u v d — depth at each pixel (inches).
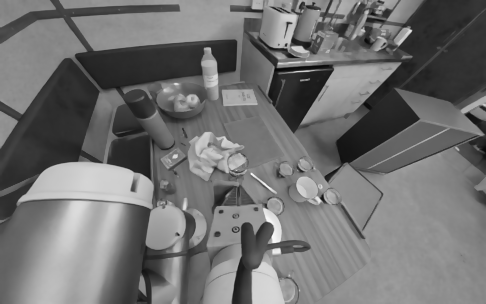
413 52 59.02
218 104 30.62
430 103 37.63
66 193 2.17
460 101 56.42
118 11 28.17
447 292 36.54
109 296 2.04
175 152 22.19
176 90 27.83
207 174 20.28
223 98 31.18
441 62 52.11
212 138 23.15
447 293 36.40
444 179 60.97
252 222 5.51
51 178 2.26
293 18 29.37
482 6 39.57
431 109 35.66
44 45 24.94
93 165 2.64
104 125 38.79
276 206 18.03
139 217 3.01
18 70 19.67
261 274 3.49
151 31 33.43
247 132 26.54
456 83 49.97
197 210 17.69
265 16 32.29
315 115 60.78
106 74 35.60
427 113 34.14
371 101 82.03
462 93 49.22
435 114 34.41
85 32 28.73
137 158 33.07
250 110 30.45
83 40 29.55
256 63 39.30
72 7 25.02
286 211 19.46
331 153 62.99
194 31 36.93
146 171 31.52
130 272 2.50
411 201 52.99
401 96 37.61
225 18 36.90
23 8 21.84
